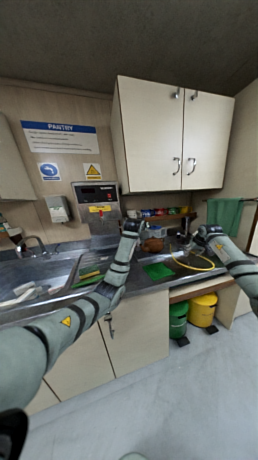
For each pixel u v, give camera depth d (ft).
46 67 1.793
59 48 1.585
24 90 1.998
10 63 1.715
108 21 1.375
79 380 1.883
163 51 1.688
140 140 1.781
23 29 1.395
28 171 2.341
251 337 2.807
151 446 1.641
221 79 2.150
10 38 1.463
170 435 1.708
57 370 1.680
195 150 2.059
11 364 0.432
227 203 2.284
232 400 1.966
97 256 2.592
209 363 2.417
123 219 3.180
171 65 1.872
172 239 3.332
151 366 2.426
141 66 1.860
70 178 2.566
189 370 2.337
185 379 2.224
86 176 2.627
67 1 1.222
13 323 1.180
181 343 2.687
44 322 0.642
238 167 2.227
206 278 2.286
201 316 2.921
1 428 0.295
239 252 1.073
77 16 1.324
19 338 0.528
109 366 1.982
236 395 2.012
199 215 3.347
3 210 2.426
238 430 1.713
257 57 1.837
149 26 1.435
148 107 1.679
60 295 1.519
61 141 2.327
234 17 1.406
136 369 2.241
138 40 1.555
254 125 1.906
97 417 1.888
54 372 1.677
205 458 1.544
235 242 2.544
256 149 1.939
